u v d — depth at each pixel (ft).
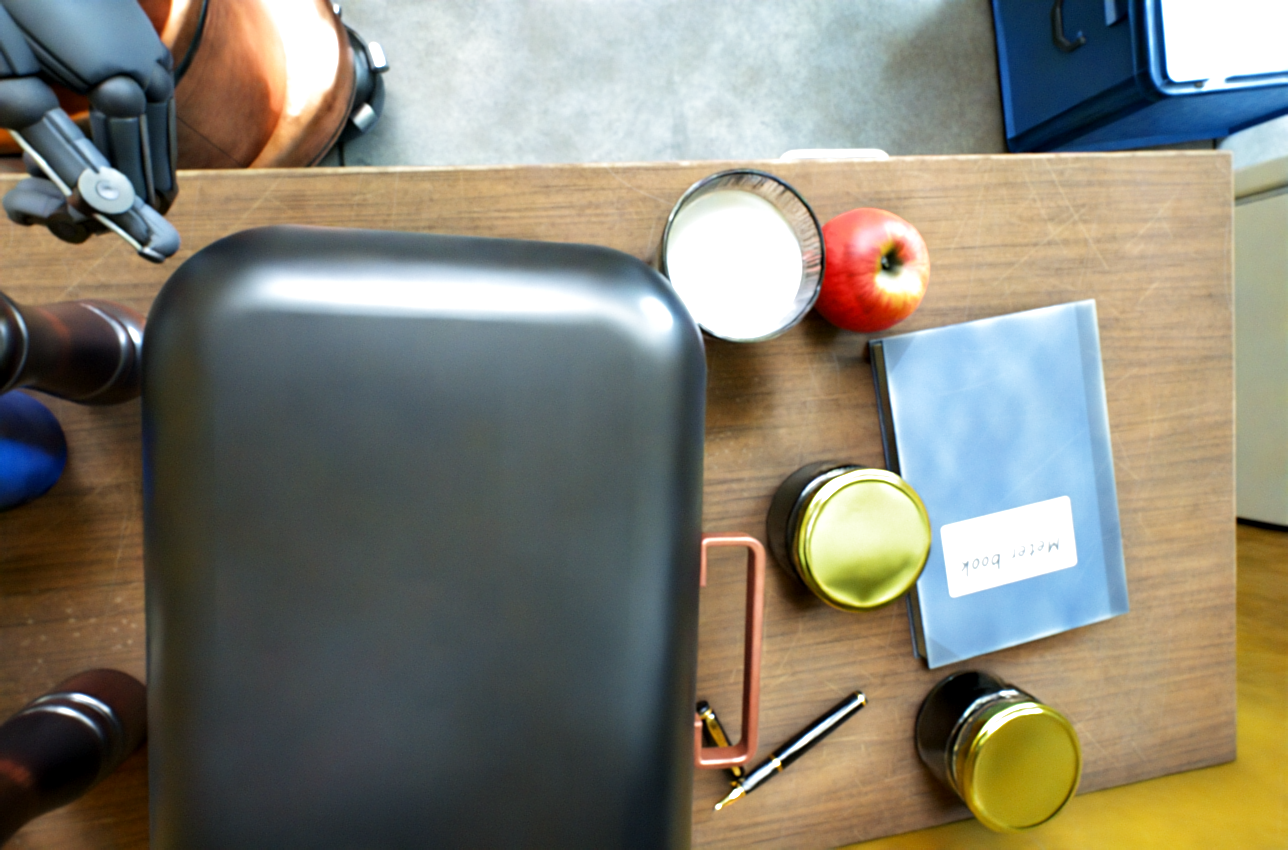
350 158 3.586
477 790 0.714
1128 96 3.474
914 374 1.340
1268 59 3.384
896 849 1.433
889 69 4.117
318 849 0.688
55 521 1.129
